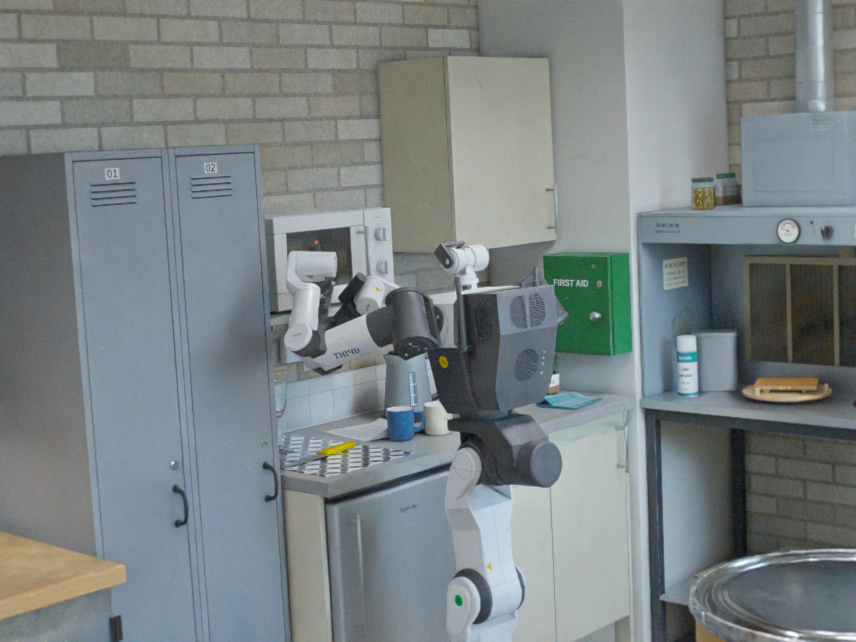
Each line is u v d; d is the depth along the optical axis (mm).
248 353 3775
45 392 3513
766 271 4906
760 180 4729
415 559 4038
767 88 5039
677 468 5019
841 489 5036
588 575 4722
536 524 4504
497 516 3660
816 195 4602
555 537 4580
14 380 3604
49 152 3820
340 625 3846
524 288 3513
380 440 4290
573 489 4639
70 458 3474
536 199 4862
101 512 3456
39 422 3549
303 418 4531
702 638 2665
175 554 3626
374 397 4762
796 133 4623
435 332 3462
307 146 4503
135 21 4003
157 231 3540
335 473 3869
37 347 3513
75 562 3315
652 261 4811
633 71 4714
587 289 4744
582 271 4749
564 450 4593
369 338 3462
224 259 3701
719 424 4656
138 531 3539
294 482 3864
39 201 3428
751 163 4747
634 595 4919
